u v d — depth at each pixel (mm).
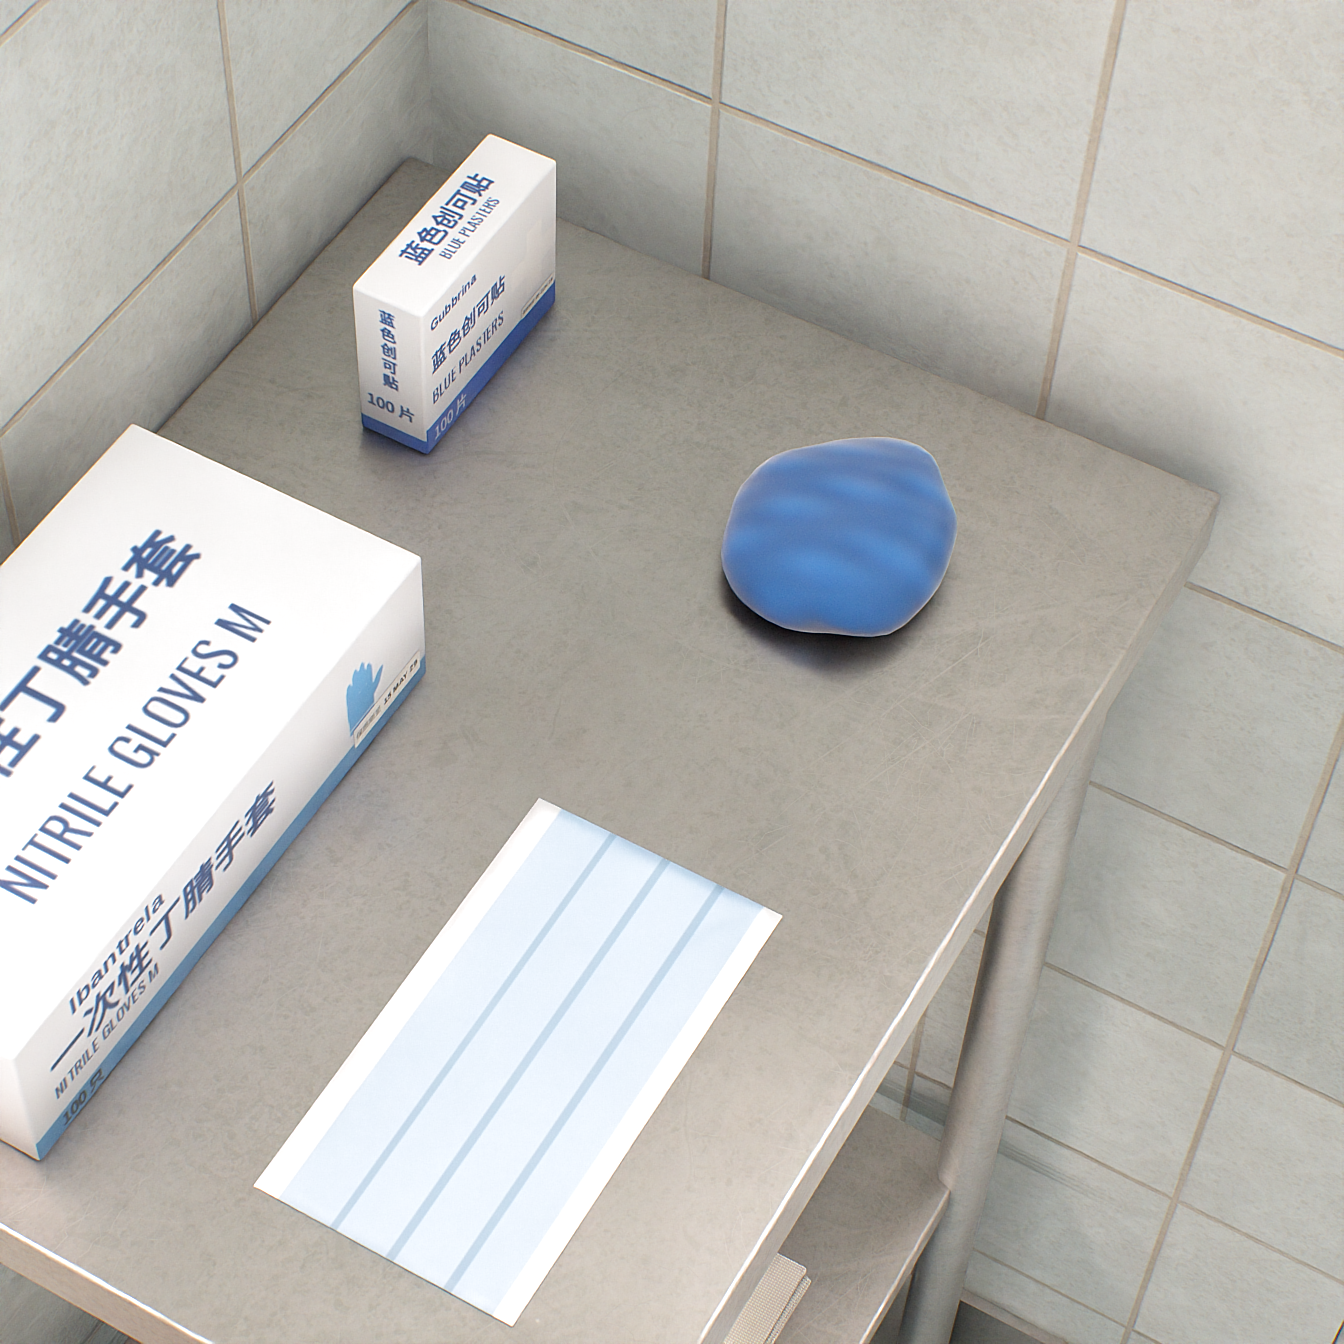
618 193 1224
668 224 1222
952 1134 1496
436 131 1255
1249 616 1209
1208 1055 1444
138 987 970
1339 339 1080
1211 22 1010
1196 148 1052
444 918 1018
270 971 1005
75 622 1009
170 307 1122
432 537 1119
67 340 1065
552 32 1177
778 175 1169
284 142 1146
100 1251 943
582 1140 967
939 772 1058
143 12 1018
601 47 1169
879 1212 1524
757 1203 956
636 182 1214
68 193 1024
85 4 984
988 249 1139
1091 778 1337
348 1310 932
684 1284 939
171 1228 948
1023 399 1187
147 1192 955
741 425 1154
